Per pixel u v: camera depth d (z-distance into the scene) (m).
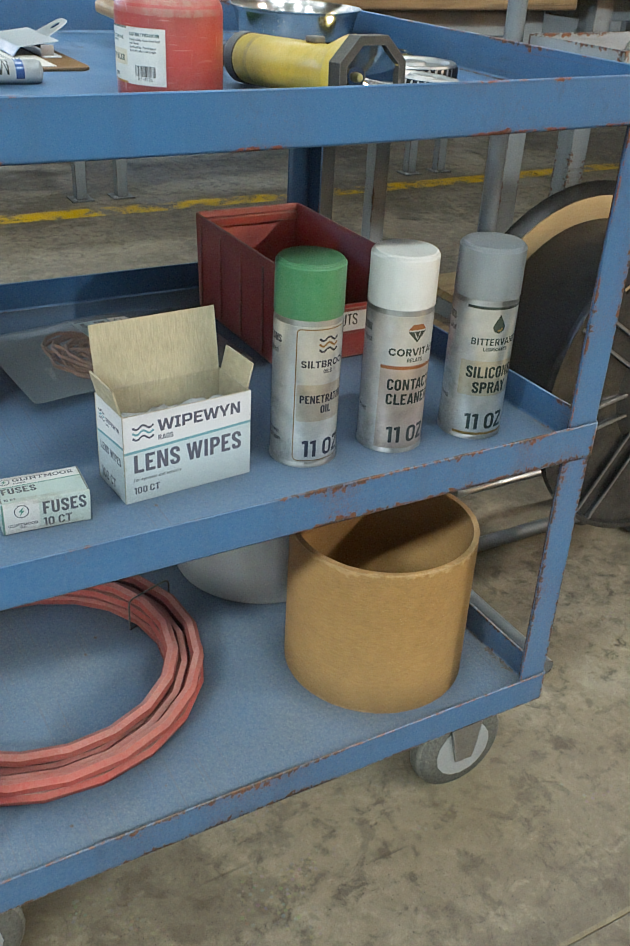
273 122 0.674
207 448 0.900
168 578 1.331
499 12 1.602
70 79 0.869
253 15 1.103
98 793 1.007
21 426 0.996
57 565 0.750
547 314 1.341
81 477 0.856
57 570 0.752
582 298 1.310
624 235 0.893
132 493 0.876
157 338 0.895
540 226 1.393
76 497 0.838
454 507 1.179
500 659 1.220
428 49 1.107
